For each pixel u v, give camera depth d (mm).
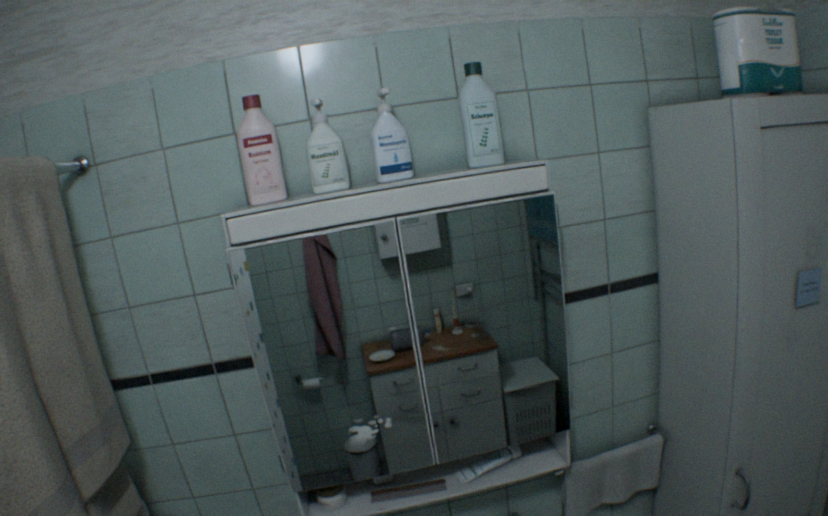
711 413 1038
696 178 974
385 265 900
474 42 1003
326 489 1042
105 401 816
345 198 871
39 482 558
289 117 973
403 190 884
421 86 1005
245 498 1121
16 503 518
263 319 882
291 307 886
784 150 855
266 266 864
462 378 970
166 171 952
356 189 882
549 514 1281
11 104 864
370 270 897
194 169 960
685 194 1022
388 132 913
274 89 956
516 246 935
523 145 1065
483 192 909
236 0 912
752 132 825
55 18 847
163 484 1080
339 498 1046
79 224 936
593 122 1081
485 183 906
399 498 1056
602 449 1265
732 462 981
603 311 1178
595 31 1040
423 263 911
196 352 1033
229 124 955
